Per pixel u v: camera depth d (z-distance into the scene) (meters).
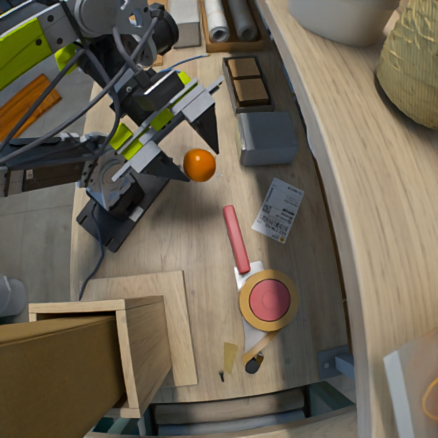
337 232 0.114
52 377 0.126
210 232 0.490
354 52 0.141
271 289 0.406
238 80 0.563
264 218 0.499
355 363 0.096
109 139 0.267
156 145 0.294
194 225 0.493
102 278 0.441
